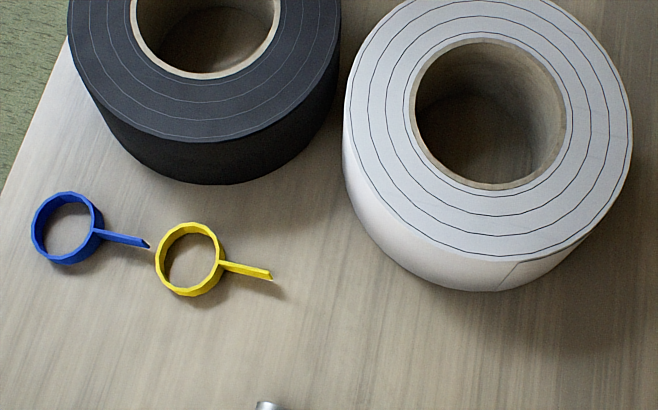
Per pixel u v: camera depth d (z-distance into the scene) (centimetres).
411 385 34.0
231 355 34.3
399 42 35.4
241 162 35.4
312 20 35.8
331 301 35.4
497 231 31.8
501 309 35.5
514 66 36.4
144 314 35.0
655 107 39.9
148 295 35.4
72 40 35.0
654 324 35.4
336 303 35.4
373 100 34.2
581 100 34.4
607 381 34.3
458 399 33.8
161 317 35.0
